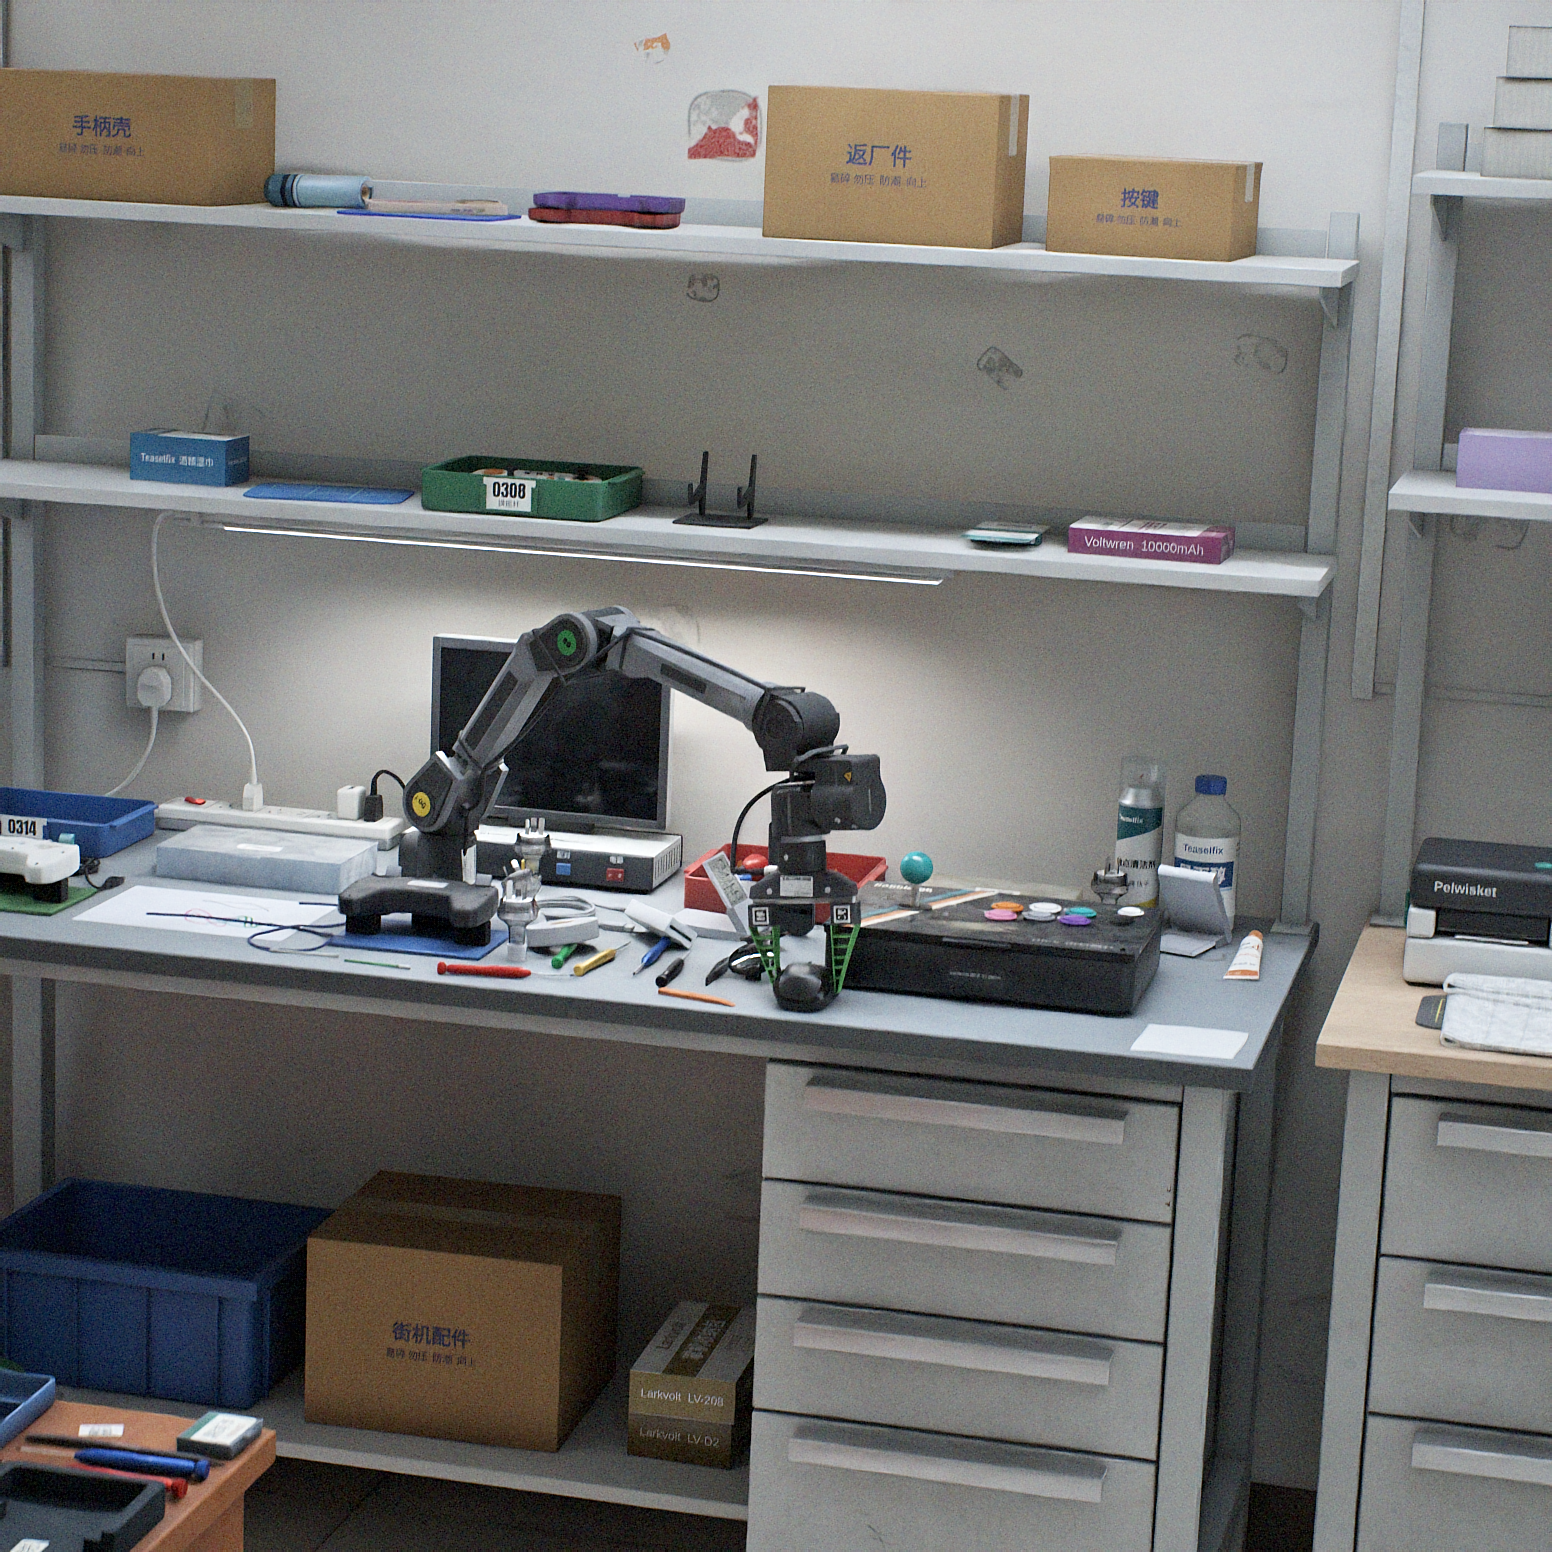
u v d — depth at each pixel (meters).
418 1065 4.413
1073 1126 3.555
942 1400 3.678
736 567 3.966
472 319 4.222
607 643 3.764
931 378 4.102
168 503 4.083
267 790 4.395
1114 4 3.976
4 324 4.358
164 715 4.410
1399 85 3.904
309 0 4.199
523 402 4.225
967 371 4.091
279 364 4.290
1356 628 4.023
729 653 4.220
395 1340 4.061
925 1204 3.644
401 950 3.786
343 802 4.259
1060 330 4.057
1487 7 3.881
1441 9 3.893
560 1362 4.026
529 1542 4.243
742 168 4.111
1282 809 4.095
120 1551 2.347
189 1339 4.128
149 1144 4.523
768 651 4.209
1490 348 3.946
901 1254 3.660
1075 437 4.075
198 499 4.073
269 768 4.389
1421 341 3.962
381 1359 4.069
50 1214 4.354
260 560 4.342
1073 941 3.674
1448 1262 3.582
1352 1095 3.562
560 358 4.205
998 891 4.053
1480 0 3.881
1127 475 4.068
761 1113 4.316
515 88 4.158
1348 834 4.082
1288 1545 4.247
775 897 3.649
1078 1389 3.640
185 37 4.244
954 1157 3.627
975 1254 3.640
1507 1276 3.561
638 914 3.880
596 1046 4.352
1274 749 4.085
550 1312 4.015
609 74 4.129
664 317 4.165
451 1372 4.054
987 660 4.147
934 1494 3.699
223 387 4.313
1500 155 3.673
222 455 4.147
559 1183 4.397
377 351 4.258
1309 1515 4.234
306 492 4.126
